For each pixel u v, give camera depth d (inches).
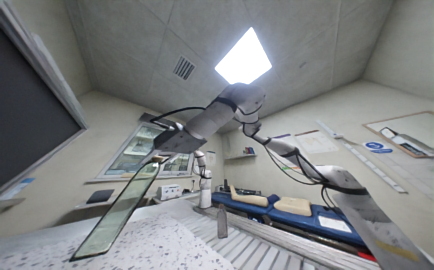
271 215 33.43
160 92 60.46
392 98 42.90
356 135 45.28
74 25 32.55
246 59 43.62
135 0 28.18
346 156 44.47
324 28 34.63
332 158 47.29
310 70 49.16
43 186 32.14
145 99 66.12
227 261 11.52
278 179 59.17
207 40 37.09
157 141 7.18
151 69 46.98
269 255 12.23
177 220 21.76
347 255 10.98
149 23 32.56
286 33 35.68
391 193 33.53
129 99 65.56
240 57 42.80
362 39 37.82
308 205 36.79
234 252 12.80
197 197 50.84
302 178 51.63
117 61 43.32
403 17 29.67
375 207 10.14
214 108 7.38
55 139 23.28
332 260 10.43
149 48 39.06
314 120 60.26
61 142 25.66
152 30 34.17
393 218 31.46
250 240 14.97
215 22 32.67
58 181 34.37
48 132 20.49
